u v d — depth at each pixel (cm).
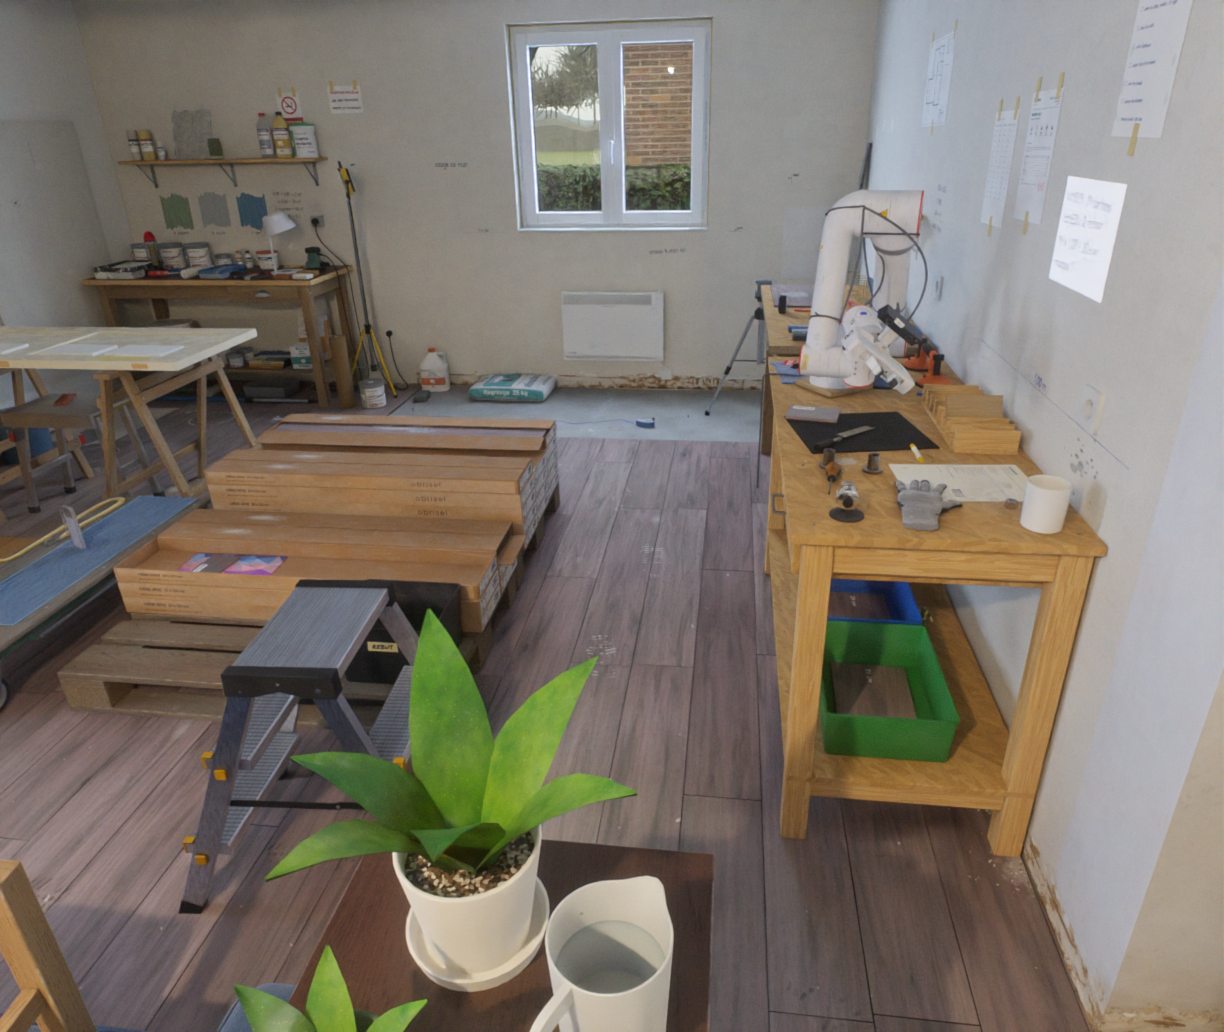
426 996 81.3
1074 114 179.3
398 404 523.8
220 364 384.3
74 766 226.3
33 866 195.3
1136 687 144.0
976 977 165.9
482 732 87.0
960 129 271.0
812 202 488.5
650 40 469.6
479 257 526.6
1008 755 185.7
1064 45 186.3
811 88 463.8
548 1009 65.6
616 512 370.2
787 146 477.6
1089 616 163.4
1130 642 146.7
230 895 186.9
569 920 75.4
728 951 172.1
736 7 451.9
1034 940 173.2
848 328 198.3
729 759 224.3
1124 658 148.6
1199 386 128.0
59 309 492.0
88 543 297.8
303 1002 80.9
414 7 471.5
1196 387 128.8
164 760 227.8
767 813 206.5
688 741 231.2
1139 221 148.8
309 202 525.4
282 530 287.3
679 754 226.4
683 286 518.3
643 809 208.4
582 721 239.8
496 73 480.6
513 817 82.5
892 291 222.7
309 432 347.4
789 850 195.8
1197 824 131.4
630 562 327.2
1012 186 217.9
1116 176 158.4
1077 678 167.9
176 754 230.0
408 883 77.6
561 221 517.4
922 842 197.3
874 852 194.8
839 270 207.8
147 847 200.0
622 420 491.1
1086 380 168.5
